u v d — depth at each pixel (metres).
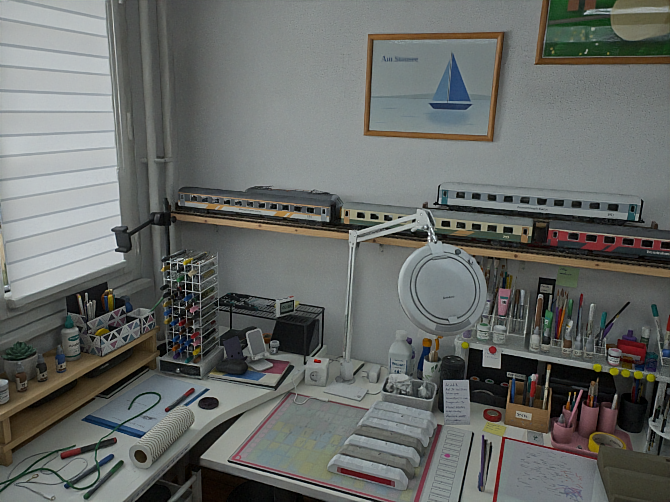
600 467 1.520
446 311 1.381
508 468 1.530
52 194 1.645
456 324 1.385
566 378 1.776
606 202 1.672
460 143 1.857
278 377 1.880
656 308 1.699
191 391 1.787
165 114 2.062
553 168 1.775
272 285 2.235
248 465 1.517
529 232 1.689
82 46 1.689
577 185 1.762
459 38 1.775
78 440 1.553
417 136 1.887
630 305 1.788
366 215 1.859
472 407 1.851
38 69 1.556
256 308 2.070
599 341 1.714
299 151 2.065
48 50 1.580
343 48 1.923
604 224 1.732
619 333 1.818
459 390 1.760
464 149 1.857
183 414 1.577
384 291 2.071
